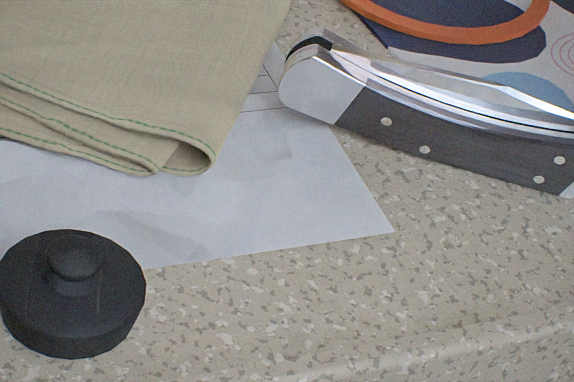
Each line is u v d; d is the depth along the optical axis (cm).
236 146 42.2
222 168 41.3
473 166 42.9
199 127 40.4
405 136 42.6
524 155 42.2
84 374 34.3
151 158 39.8
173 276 37.5
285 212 40.2
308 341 36.5
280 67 45.8
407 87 42.1
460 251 40.3
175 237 38.6
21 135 40.1
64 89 41.4
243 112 43.5
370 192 41.7
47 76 41.7
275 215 40.1
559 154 41.9
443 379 38.0
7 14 43.9
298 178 41.5
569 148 41.6
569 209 42.8
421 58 47.3
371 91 41.6
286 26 47.8
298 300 37.6
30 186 39.2
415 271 39.3
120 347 35.2
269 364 35.6
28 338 34.0
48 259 34.1
